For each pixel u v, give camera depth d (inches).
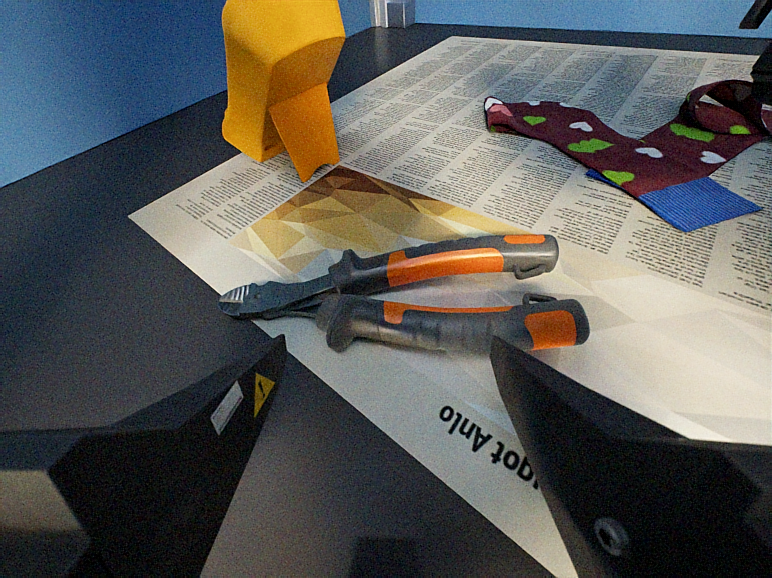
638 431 2.67
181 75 16.49
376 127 12.99
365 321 5.98
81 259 9.56
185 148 13.86
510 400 4.18
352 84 16.64
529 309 5.35
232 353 6.81
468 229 8.43
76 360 7.16
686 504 2.03
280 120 9.35
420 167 10.66
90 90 14.18
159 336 7.33
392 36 21.85
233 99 9.06
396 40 21.09
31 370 7.12
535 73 14.73
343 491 4.95
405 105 14.08
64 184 12.94
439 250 6.66
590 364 5.76
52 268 9.44
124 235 10.12
